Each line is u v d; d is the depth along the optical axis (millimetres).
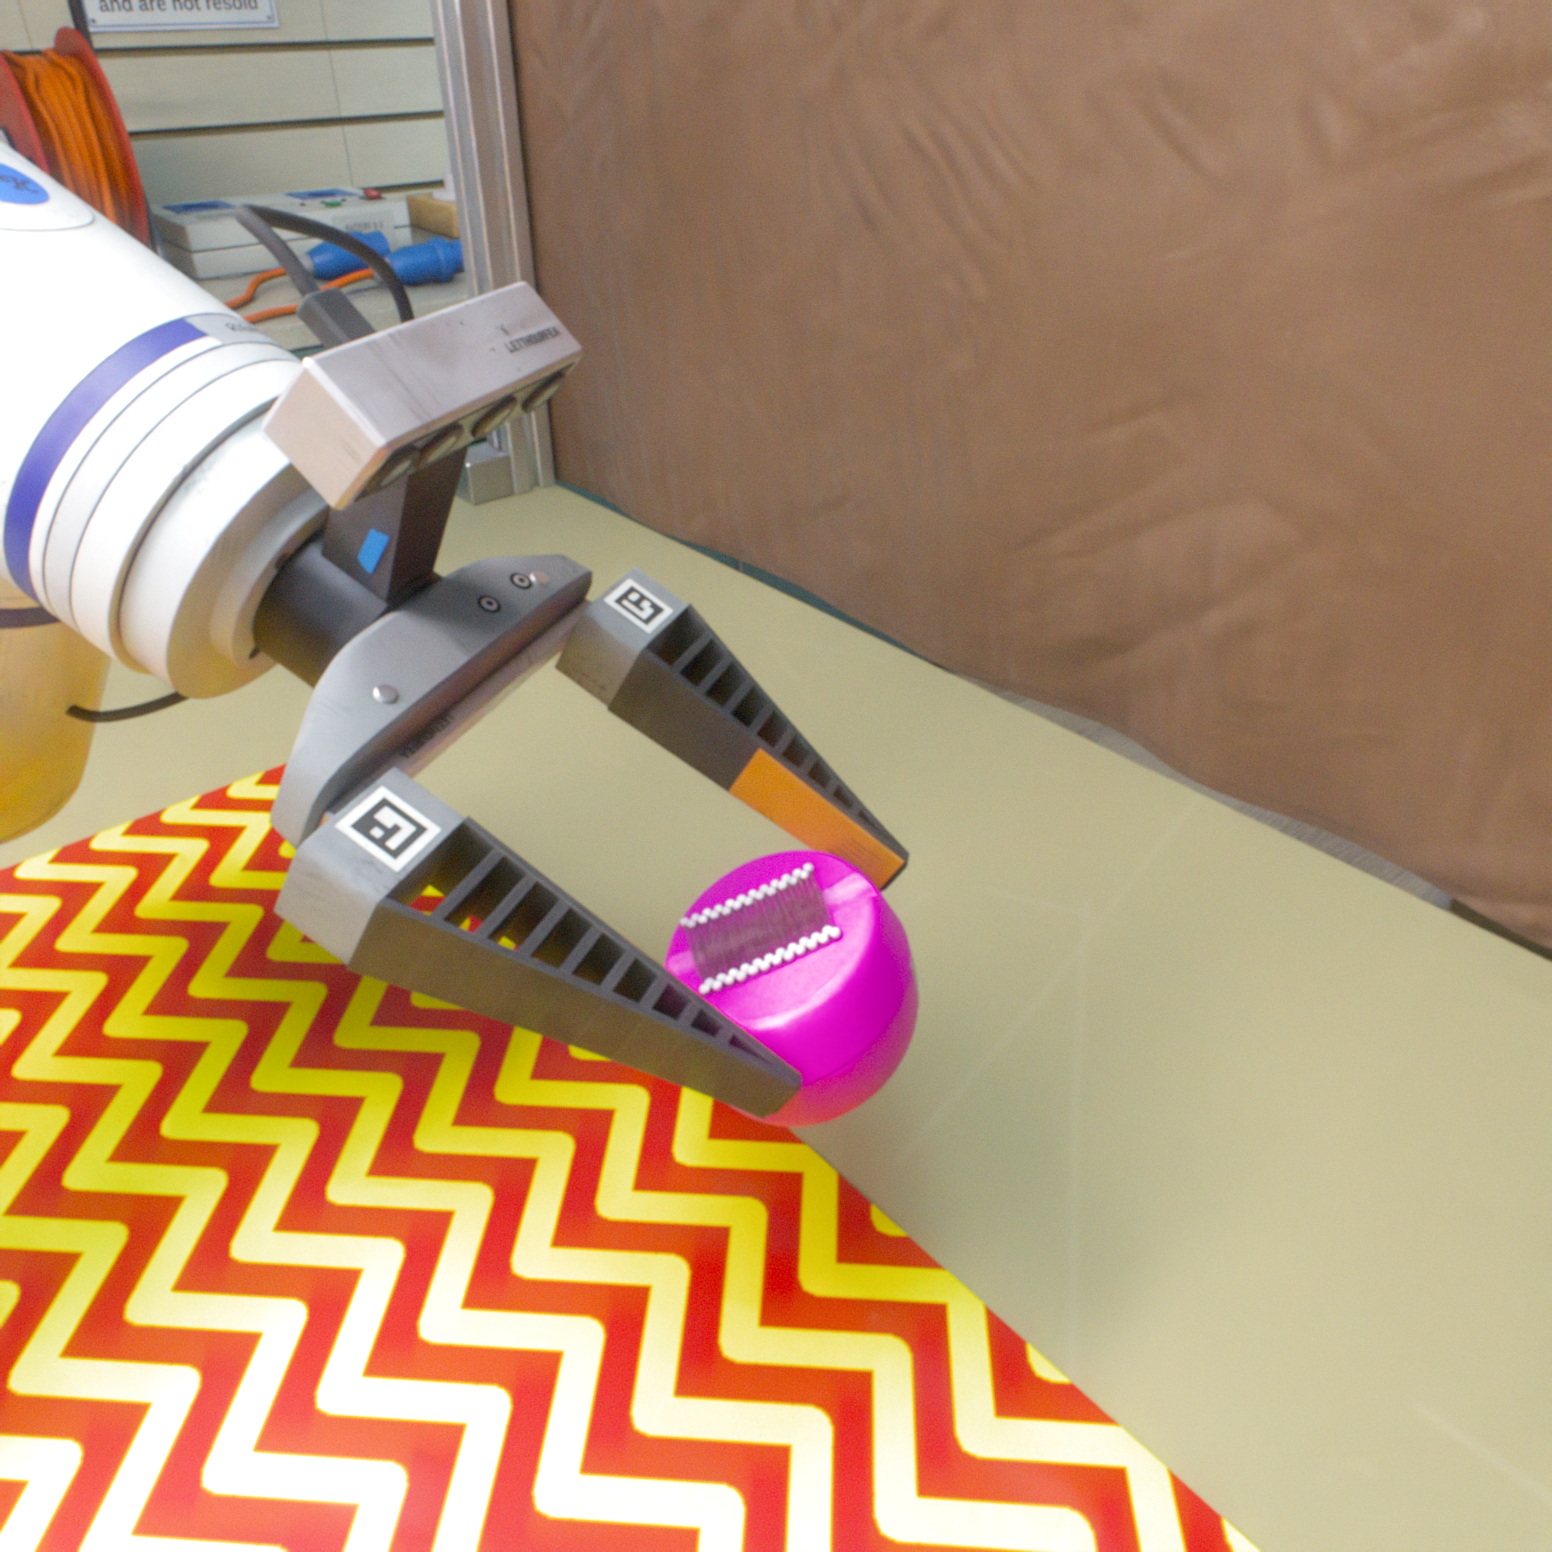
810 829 388
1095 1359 382
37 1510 344
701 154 772
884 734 697
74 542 304
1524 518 493
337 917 281
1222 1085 476
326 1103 468
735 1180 437
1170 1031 500
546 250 939
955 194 632
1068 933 552
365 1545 336
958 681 749
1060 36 558
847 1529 339
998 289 632
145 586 307
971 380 666
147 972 530
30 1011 510
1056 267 606
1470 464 502
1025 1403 369
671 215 809
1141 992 519
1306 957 538
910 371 702
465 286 1509
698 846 608
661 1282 403
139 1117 462
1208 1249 415
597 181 859
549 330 320
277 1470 353
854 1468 353
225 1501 346
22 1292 401
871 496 765
